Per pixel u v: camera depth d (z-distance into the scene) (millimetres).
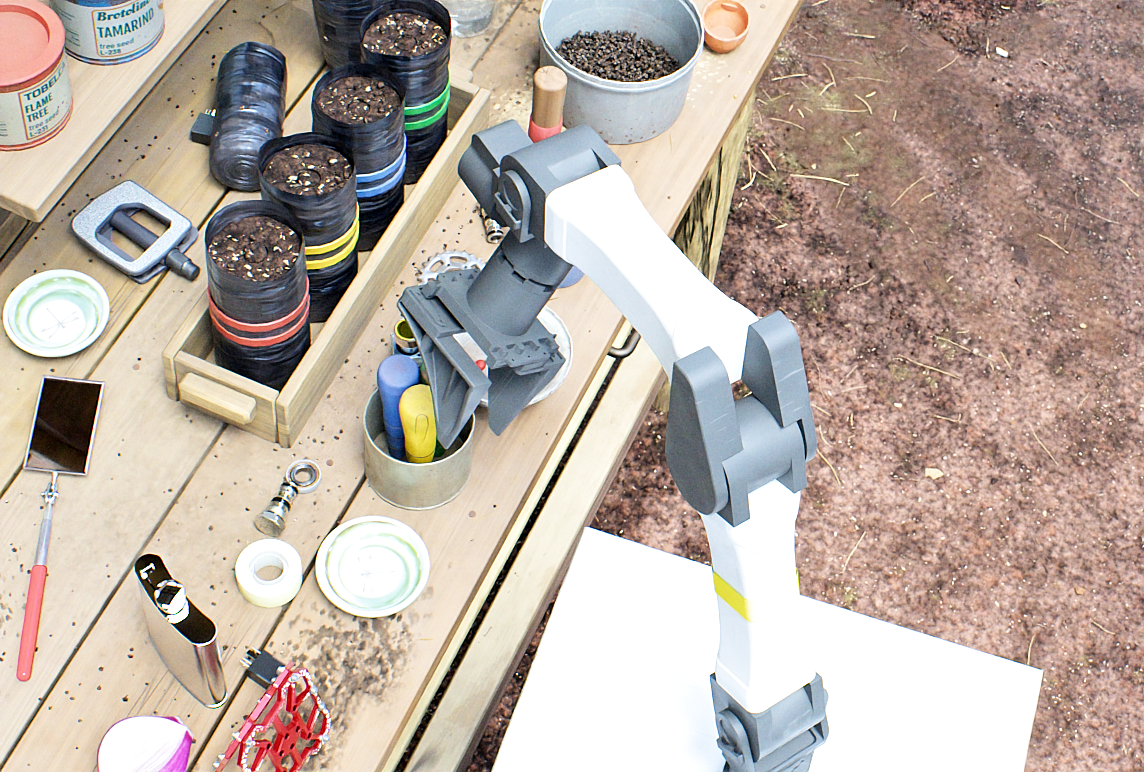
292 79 1901
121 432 1610
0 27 1405
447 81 1782
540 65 1946
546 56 1899
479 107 1846
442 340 1447
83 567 1525
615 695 1579
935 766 1609
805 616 1669
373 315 1748
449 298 1458
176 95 1852
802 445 1330
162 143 1812
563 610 1616
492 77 1964
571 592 1628
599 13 2008
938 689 1656
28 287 1652
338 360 1690
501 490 1671
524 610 2193
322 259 1650
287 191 1608
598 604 1627
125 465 1592
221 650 1513
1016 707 1663
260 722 1484
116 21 1468
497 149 1439
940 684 1660
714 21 2081
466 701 2106
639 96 1893
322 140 1646
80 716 1447
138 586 1527
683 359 1260
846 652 1657
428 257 1801
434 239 1821
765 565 1361
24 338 1626
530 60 1994
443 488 1626
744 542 1336
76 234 1693
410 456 1599
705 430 1267
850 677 1643
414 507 1633
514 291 1445
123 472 1587
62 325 1649
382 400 1582
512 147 1444
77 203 1744
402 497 1621
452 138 1813
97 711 1453
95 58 1492
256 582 1546
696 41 1958
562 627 1606
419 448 1585
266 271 1552
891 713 1631
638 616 1630
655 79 1988
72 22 1463
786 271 2908
